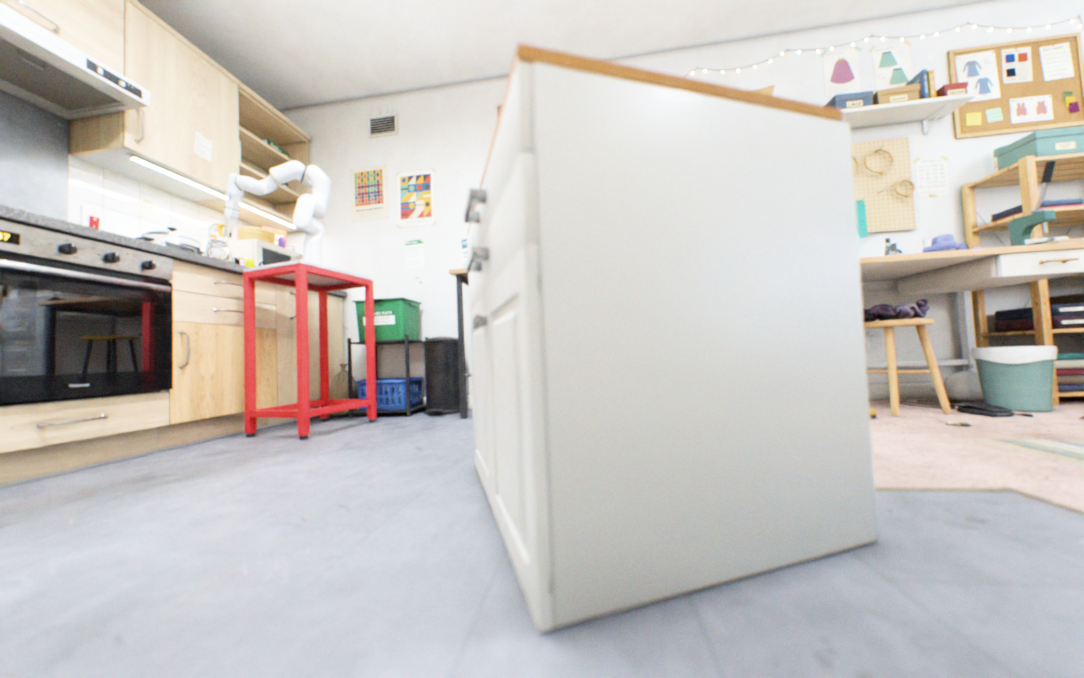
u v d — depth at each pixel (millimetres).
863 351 649
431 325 2667
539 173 490
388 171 2759
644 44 2427
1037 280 1778
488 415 853
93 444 1401
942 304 2202
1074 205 1872
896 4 2215
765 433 580
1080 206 1824
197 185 2044
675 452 532
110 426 1404
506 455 646
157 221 2081
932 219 2225
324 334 2290
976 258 1677
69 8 1526
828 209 639
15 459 1210
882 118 2208
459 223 2663
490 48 2407
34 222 1209
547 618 468
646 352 525
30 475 1241
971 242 2145
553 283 489
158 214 2085
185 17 2108
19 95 1570
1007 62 2185
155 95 1822
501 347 661
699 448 544
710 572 540
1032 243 1706
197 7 2053
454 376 2393
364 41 2315
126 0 1722
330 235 2811
